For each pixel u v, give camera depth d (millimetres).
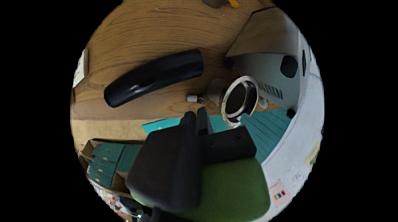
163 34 107
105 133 909
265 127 954
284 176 486
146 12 71
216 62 158
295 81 54
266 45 66
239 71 171
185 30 113
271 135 845
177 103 176
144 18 77
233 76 183
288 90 81
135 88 97
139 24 81
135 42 96
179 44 124
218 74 171
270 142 848
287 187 347
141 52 110
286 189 343
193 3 84
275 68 74
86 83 73
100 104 114
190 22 107
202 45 135
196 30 118
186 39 123
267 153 868
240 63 136
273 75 89
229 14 107
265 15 63
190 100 165
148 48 111
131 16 62
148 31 95
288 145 573
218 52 149
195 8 92
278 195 413
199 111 96
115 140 1035
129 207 301
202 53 142
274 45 55
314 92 234
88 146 608
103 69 89
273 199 452
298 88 56
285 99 106
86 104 90
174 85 157
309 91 306
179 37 118
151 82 102
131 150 957
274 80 97
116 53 90
